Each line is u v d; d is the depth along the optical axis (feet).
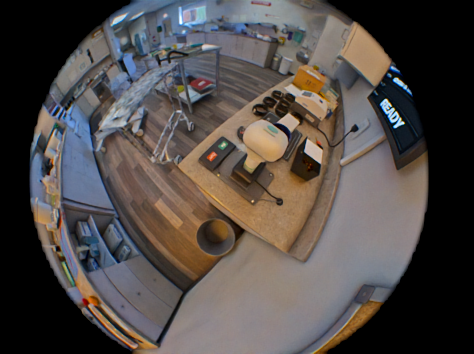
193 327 0.778
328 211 0.922
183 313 1.392
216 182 1.250
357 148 0.906
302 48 5.004
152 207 3.841
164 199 3.982
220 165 1.292
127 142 4.645
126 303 0.842
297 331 0.202
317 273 0.558
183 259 3.359
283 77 7.794
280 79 7.525
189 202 4.030
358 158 0.836
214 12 4.254
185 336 0.565
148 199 3.917
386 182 0.353
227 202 1.192
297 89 2.084
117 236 2.742
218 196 1.205
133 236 3.376
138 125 4.419
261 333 0.342
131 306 0.869
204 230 3.648
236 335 0.420
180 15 4.743
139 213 3.705
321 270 0.548
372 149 0.618
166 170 4.336
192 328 0.756
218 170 1.253
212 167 1.229
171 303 1.834
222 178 1.248
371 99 0.481
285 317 0.392
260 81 6.955
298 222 1.163
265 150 0.703
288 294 0.602
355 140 0.995
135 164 4.313
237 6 3.018
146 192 3.993
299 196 1.261
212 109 5.514
